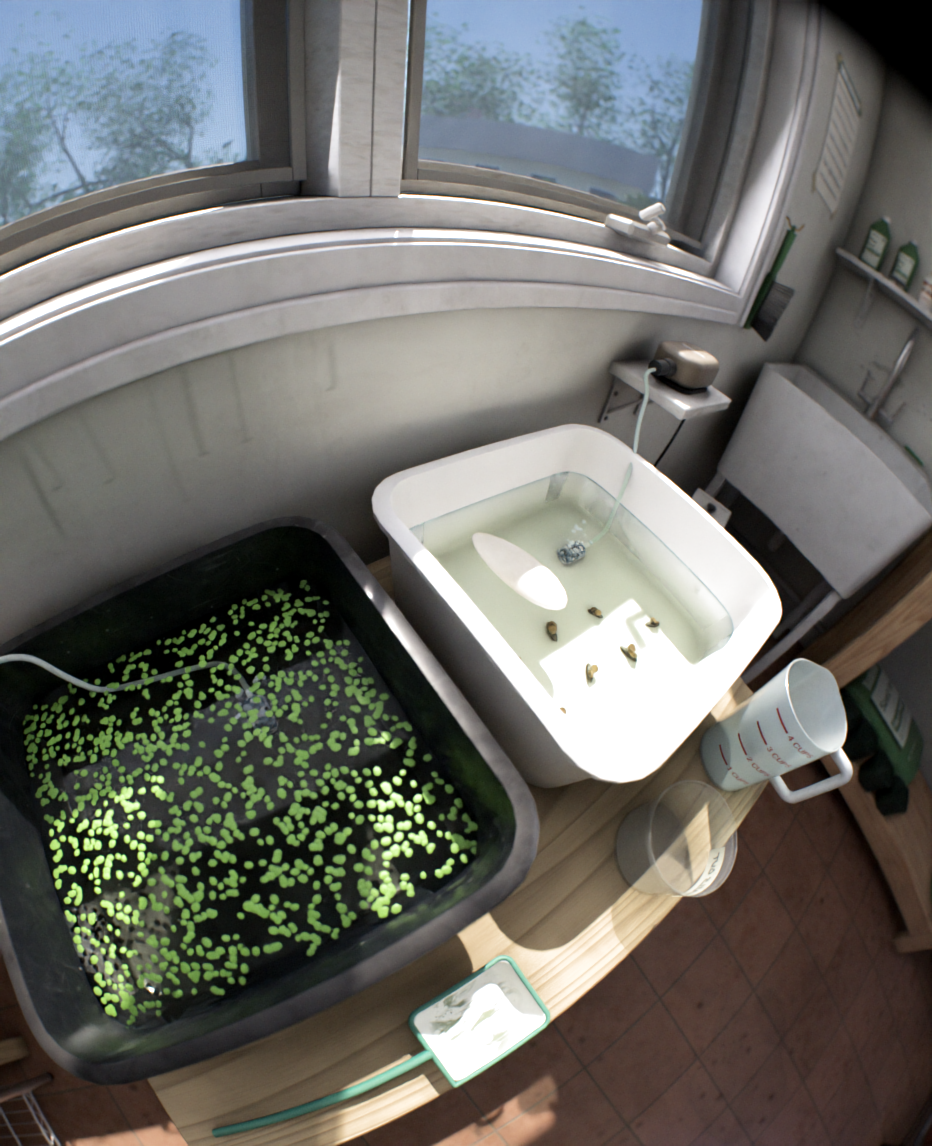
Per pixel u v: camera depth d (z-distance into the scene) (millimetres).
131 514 361
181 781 326
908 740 711
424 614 446
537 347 446
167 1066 165
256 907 278
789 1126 354
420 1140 560
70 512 322
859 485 574
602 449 516
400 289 303
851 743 793
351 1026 298
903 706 776
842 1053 437
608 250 404
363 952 226
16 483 272
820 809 919
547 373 490
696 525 440
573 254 339
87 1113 516
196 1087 252
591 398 575
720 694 303
